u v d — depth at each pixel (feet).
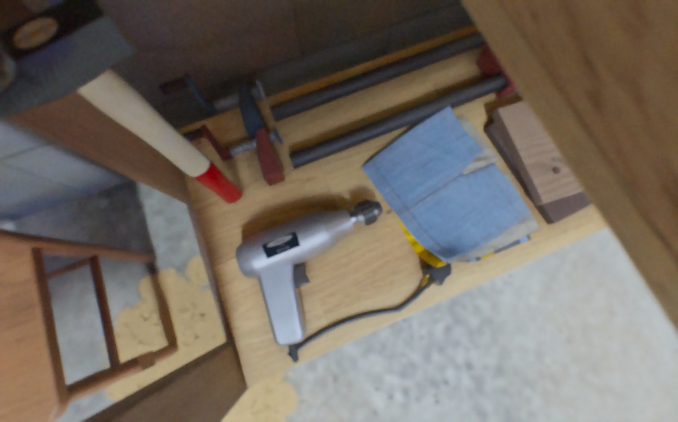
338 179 1.566
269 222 1.510
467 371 2.044
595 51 0.286
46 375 1.184
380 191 1.532
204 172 1.147
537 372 2.042
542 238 1.486
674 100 0.245
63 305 2.158
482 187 1.530
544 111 0.365
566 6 0.296
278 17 1.568
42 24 0.544
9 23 0.792
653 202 0.288
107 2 1.203
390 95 1.689
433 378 2.034
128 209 2.334
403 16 1.914
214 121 1.652
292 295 1.295
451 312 2.139
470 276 1.441
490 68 1.642
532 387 2.019
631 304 2.150
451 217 1.491
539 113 0.373
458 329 2.111
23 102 0.570
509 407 1.990
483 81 1.586
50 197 2.214
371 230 1.498
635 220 0.311
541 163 1.448
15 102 0.562
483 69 1.700
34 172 1.915
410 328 2.113
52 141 1.742
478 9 0.402
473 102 1.677
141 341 2.091
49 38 0.535
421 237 1.450
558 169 1.426
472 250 1.424
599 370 2.044
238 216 1.518
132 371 1.606
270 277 1.299
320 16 1.665
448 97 1.558
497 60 1.577
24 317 1.238
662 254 0.299
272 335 1.378
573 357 2.064
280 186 1.557
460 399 2.002
